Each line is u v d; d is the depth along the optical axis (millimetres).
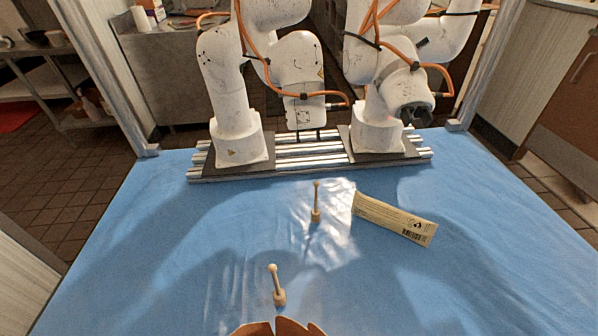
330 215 555
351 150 665
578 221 1626
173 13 2382
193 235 529
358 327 392
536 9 1761
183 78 2177
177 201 603
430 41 486
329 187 619
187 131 2602
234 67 516
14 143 2551
